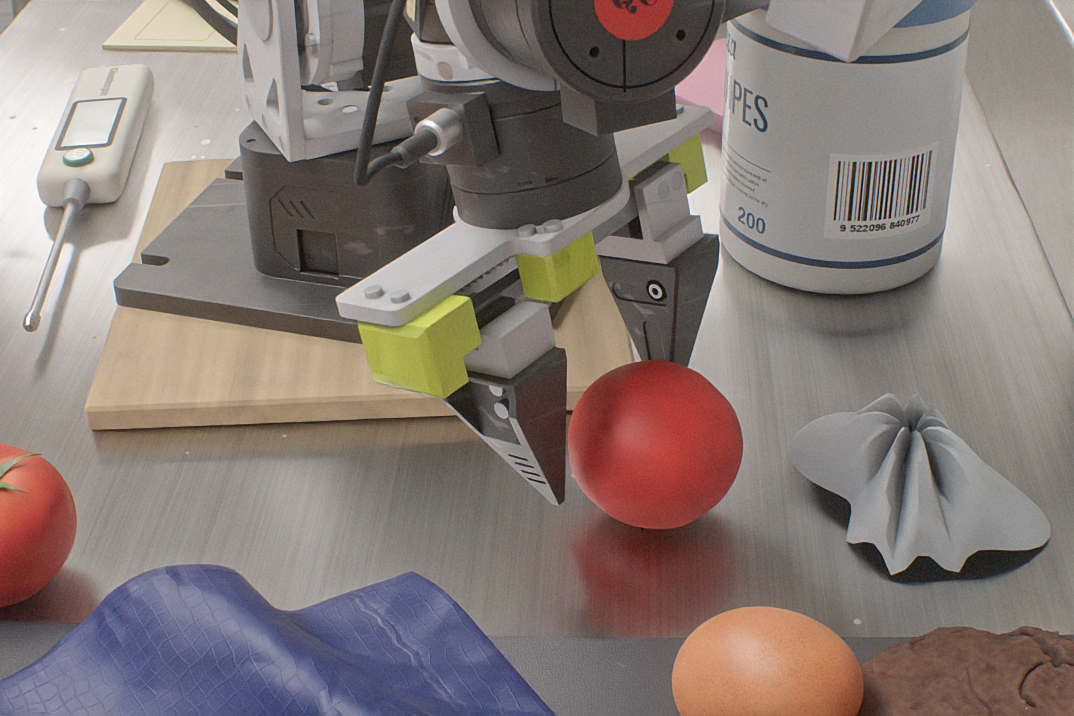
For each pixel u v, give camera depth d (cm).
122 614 46.9
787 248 65.3
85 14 96.3
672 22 40.5
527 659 48.0
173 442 58.3
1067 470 55.7
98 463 57.3
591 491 52.1
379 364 46.6
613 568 52.0
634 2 39.8
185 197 72.4
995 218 71.6
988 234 70.4
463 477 56.3
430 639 48.5
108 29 93.9
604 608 50.4
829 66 60.3
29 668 47.3
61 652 47.4
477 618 50.1
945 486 51.2
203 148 79.3
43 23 95.3
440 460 57.1
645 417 51.0
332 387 59.2
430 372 45.4
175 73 87.6
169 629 45.9
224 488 56.0
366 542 53.4
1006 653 44.4
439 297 46.1
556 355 48.7
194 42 90.8
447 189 63.7
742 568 51.9
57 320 65.7
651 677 47.2
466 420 50.2
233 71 87.6
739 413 59.2
